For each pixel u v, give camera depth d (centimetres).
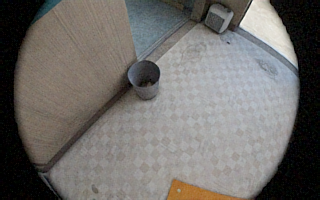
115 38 57.6
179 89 97.3
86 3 37.6
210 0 116.6
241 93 95.2
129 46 68.9
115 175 73.3
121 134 83.8
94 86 66.1
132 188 70.2
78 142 81.5
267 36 124.3
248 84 98.5
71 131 72.1
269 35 125.2
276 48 116.6
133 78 85.3
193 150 79.0
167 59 109.7
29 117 43.5
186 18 132.7
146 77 95.6
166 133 83.8
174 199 66.4
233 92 95.6
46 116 51.0
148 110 90.6
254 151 77.0
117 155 78.3
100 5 41.9
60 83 48.2
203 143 80.7
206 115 88.5
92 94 68.6
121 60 70.9
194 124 86.0
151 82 99.8
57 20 33.7
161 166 75.4
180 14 136.7
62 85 49.5
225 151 78.1
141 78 94.7
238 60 108.8
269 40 121.6
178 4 137.1
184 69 105.1
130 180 72.2
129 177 72.9
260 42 119.7
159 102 93.1
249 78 100.9
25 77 34.8
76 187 69.4
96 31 47.5
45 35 33.4
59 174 72.2
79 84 56.9
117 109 91.2
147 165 75.8
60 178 71.1
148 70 87.9
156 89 84.7
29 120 44.1
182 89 97.3
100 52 55.7
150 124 86.4
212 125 85.5
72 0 33.5
